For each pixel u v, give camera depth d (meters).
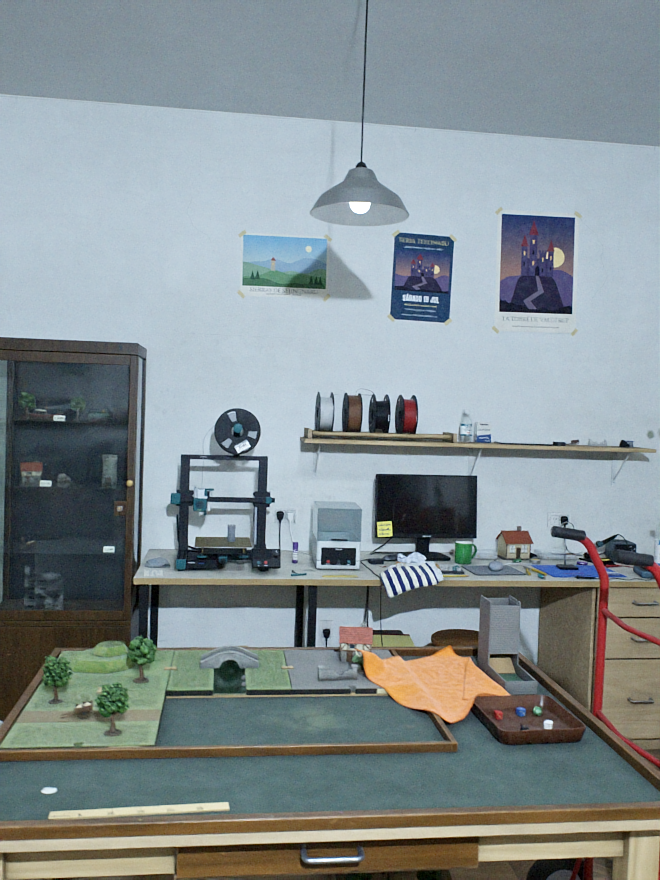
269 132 3.713
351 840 1.376
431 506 3.726
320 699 1.897
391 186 3.794
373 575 3.299
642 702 3.377
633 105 3.469
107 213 3.637
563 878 2.252
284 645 3.817
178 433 3.716
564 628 3.651
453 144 3.823
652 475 4.016
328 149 3.750
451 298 3.852
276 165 3.723
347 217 2.667
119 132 3.630
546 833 1.365
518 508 3.936
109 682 1.906
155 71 3.280
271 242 3.734
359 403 3.622
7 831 1.252
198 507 3.364
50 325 3.625
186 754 1.562
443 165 3.821
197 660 2.090
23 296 3.606
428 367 3.851
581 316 3.937
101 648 2.016
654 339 3.989
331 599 3.837
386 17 2.789
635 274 3.963
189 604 3.753
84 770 1.496
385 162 3.786
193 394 3.717
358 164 2.507
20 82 3.430
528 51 3.006
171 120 3.656
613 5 2.664
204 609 3.763
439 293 3.842
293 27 2.880
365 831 1.325
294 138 3.729
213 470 3.743
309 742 1.654
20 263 3.599
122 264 3.654
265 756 1.581
